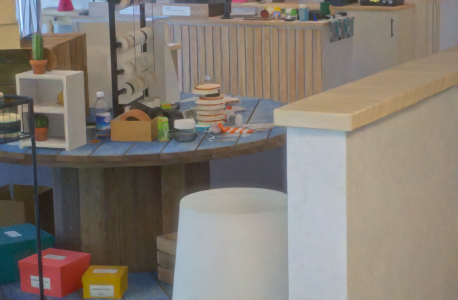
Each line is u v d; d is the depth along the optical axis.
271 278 1.620
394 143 1.582
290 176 1.480
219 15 10.113
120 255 5.839
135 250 5.830
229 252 1.604
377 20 10.841
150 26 6.349
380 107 1.494
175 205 5.870
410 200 1.655
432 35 11.164
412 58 11.156
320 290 1.490
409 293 1.681
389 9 10.748
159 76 6.376
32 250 5.778
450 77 1.732
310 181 1.468
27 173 8.401
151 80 6.256
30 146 5.450
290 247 1.499
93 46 6.417
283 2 11.601
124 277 5.541
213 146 5.364
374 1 10.927
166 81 6.395
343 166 1.443
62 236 6.003
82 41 6.076
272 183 7.937
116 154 5.230
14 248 5.722
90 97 6.478
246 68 9.692
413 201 1.666
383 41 10.852
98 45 6.458
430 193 1.729
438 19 11.182
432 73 1.737
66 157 5.231
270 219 1.614
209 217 1.608
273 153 8.904
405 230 1.646
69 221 5.931
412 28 11.094
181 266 1.653
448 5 11.467
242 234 1.602
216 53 9.783
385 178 1.562
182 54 9.952
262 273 1.613
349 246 1.469
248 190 1.749
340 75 9.690
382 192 1.556
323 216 1.469
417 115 1.654
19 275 5.763
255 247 1.607
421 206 1.698
